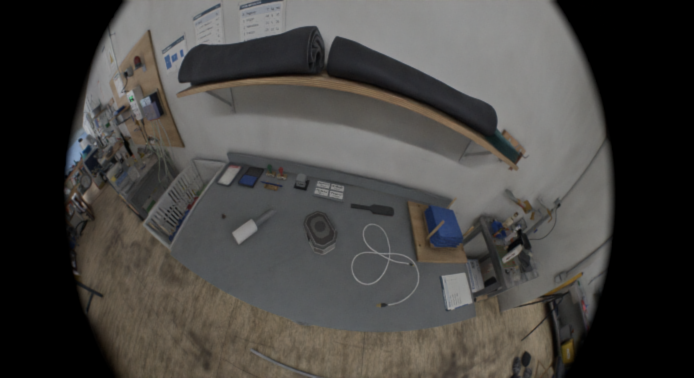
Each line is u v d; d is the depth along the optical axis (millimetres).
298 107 583
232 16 288
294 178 794
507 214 810
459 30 260
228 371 596
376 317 437
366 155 713
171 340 509
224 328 813
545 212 662
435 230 572
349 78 334
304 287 475
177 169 983
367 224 680
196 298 866
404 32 331
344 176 788
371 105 544
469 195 766
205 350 625
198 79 275
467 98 293
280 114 610
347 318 428
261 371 690
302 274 503
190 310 775
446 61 356
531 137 373
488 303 1144
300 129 658
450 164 654
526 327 747
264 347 824
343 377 773
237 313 932
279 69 286
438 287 516
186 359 486
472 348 833
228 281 421
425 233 658
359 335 1011
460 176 688
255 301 407
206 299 902
